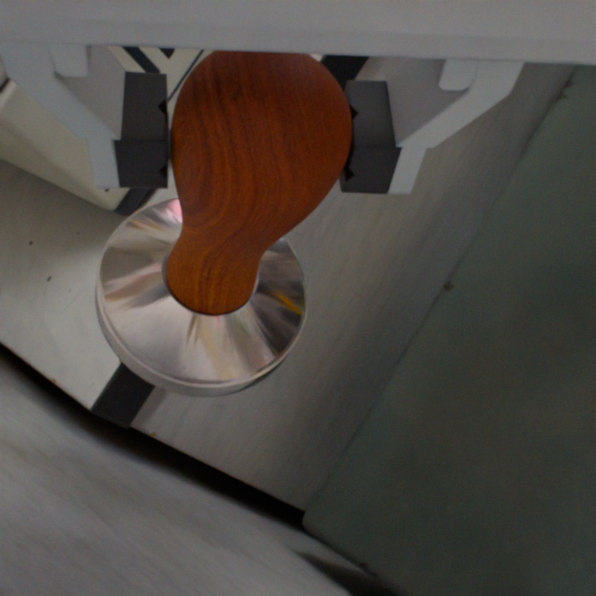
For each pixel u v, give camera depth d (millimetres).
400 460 412
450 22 123
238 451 453
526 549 367
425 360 429
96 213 414
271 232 168
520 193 445
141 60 361
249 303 217
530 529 369
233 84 148
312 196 159
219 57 154
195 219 172
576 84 458
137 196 390
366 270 480
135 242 221
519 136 554
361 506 412
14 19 118
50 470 266
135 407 376
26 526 192
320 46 127
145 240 221
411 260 511
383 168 167
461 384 414
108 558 208
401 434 418
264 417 459
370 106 166
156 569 226
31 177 453
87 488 273
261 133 147
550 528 366
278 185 152
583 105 450
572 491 368
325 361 483
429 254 524
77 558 192
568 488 369
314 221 430
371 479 415
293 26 122
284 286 227
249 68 148
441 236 527
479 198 545
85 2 116
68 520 220
